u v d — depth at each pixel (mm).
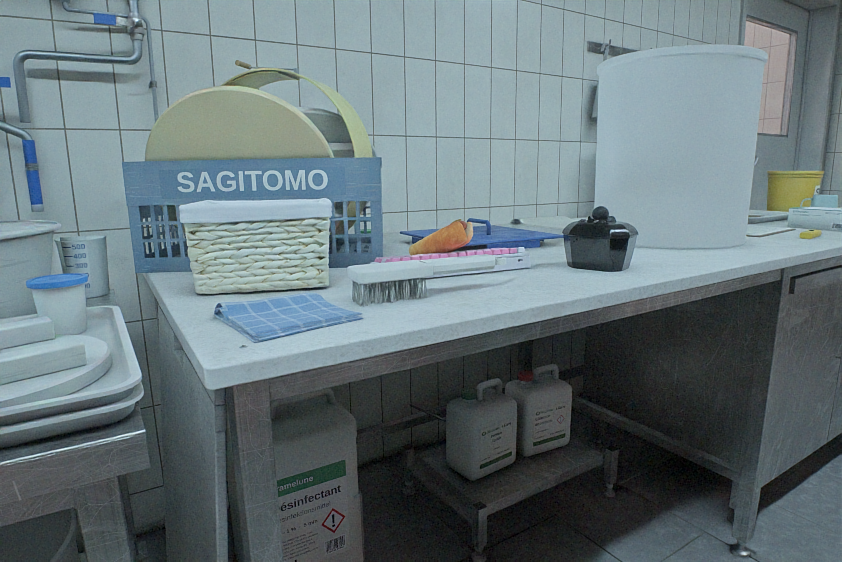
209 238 823
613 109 1334
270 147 1019
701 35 2512
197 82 1392
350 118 1126
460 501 1494
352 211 1166
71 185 1279
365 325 669
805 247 1294
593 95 2184
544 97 2044
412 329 651
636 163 1295
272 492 617
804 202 2143
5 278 816
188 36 1362
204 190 1029
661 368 1648
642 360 1705
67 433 489
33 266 869
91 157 1292
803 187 2129
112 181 1326
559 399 1657
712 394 1513
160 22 1322
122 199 1344
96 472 484
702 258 1145
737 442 1464
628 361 1753
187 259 1057
